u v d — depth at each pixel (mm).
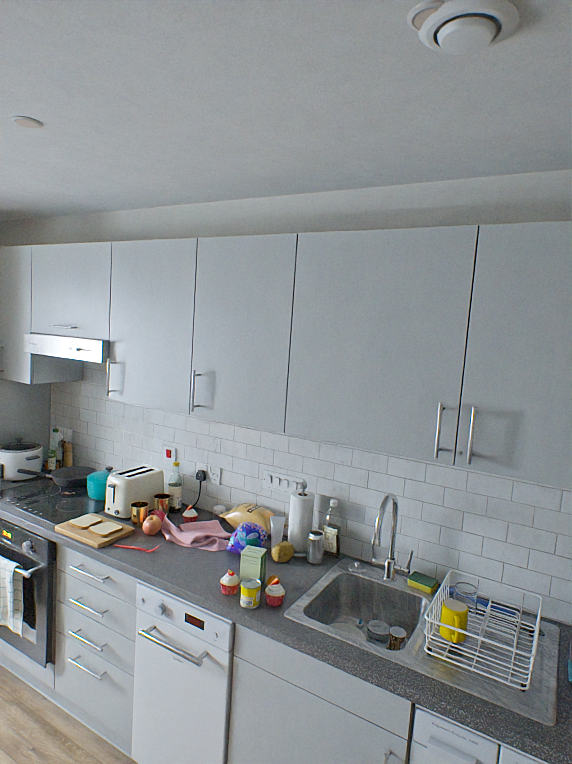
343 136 1426
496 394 1416
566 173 1579
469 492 1781
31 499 2403
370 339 1603
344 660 1396
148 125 1438
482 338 1427
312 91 1166
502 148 1439
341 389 1666
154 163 1790
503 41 923
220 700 1679
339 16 880
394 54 989
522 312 1370
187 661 1748
